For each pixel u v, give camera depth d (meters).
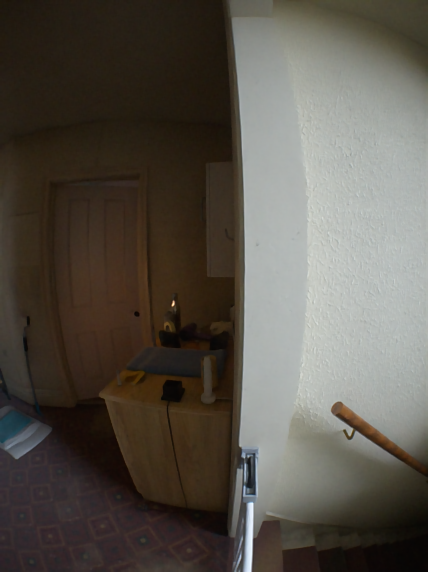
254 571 0.383
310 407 0.573
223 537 0.605
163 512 0.750
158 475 0.764
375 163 0.456
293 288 0.427
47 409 1.452
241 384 0.475
